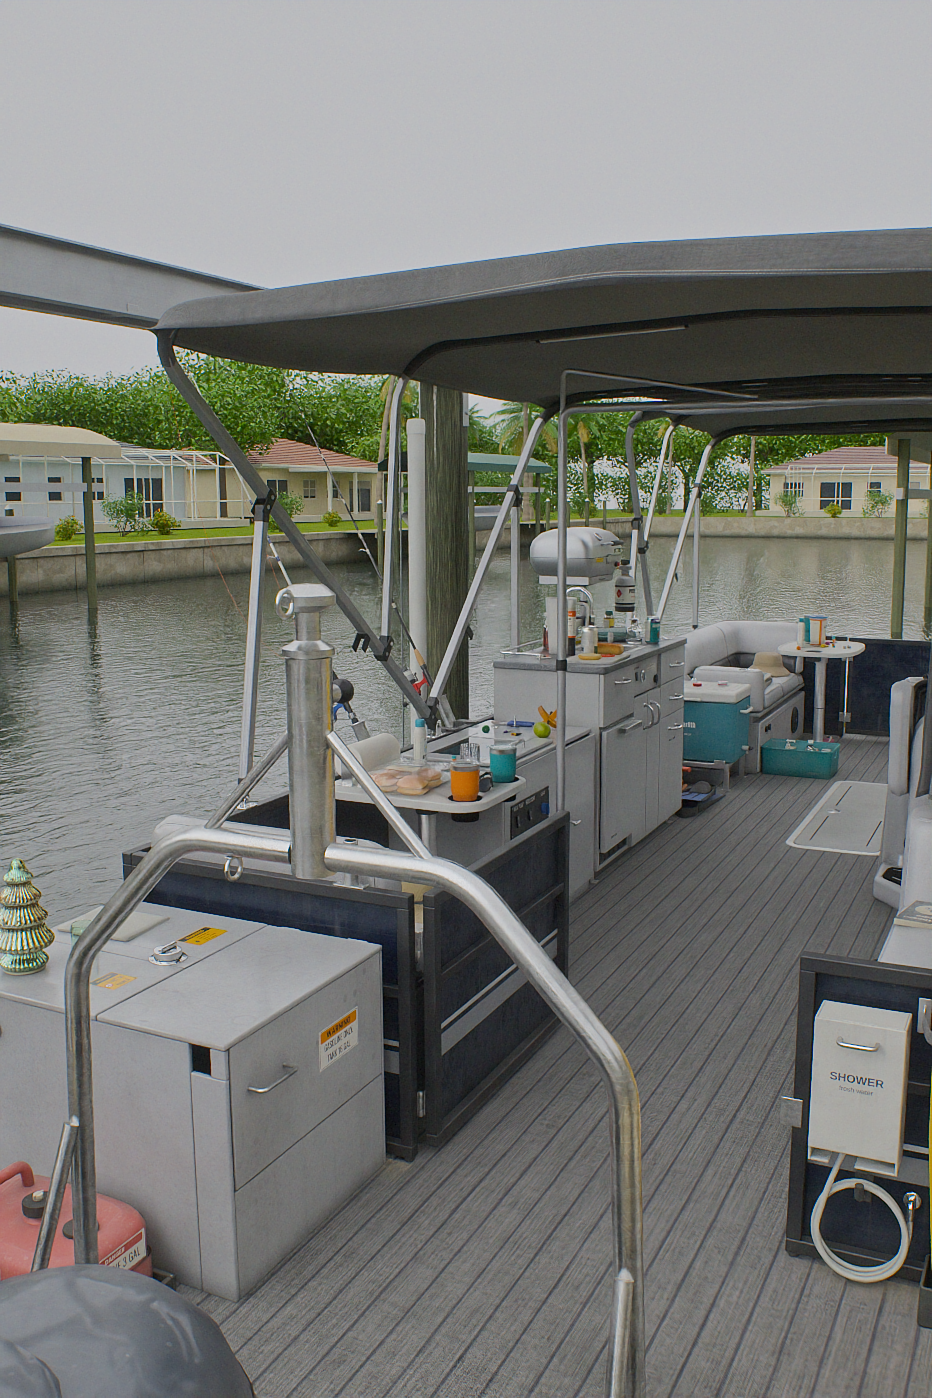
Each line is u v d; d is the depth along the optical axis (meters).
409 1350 2.271
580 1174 2.882
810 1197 2.532
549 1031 3.576
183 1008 2.490
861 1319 2.339
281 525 3.753
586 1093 3.283
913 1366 2.201
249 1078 2.402
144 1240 2.366
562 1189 2.819
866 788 6.686
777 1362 2.224
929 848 3.480
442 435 5.518
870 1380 2.169
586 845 4.910
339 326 3.312
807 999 2.453
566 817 3.588
